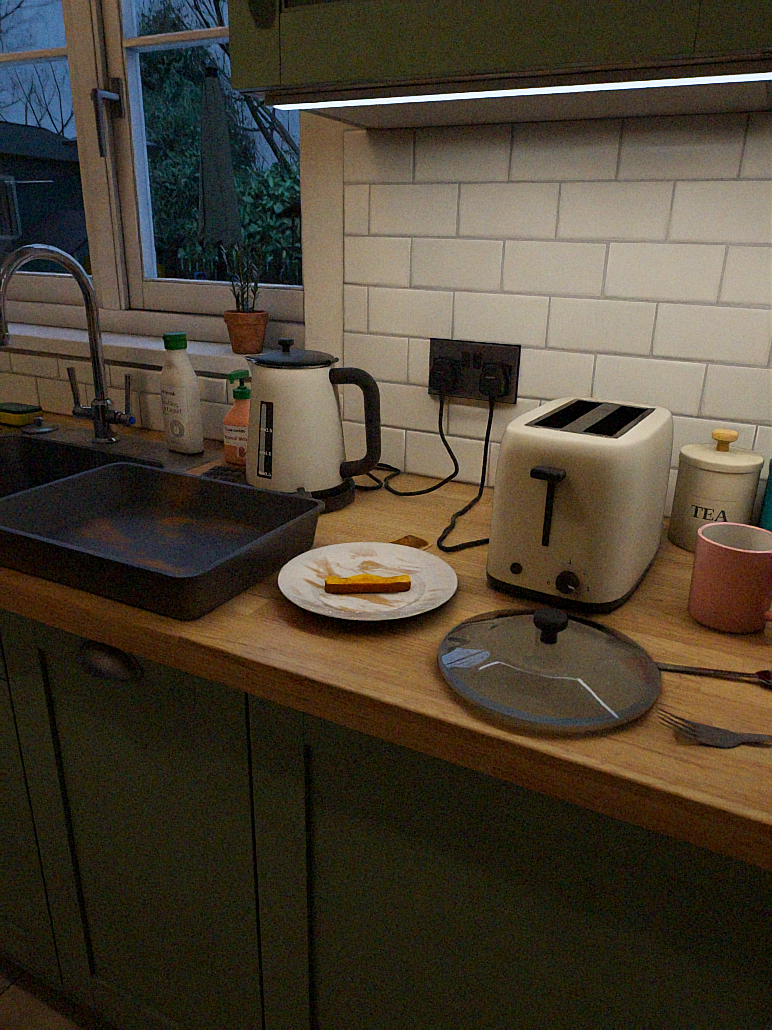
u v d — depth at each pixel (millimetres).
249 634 755
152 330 1625
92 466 1400
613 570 793
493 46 721
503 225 1086
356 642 745
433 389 1203
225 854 887
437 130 1089
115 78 1494
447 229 1126
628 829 623
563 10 685
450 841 728
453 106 930
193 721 853
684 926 635
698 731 615
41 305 1757
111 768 956
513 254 1093
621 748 597
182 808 912
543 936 710
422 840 745
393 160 1132
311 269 1257
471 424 1203
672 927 641
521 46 709
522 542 820
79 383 1587
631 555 811
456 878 739
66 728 976
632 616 810
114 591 807
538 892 697
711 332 1004
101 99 1493
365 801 765
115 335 1632
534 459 790
